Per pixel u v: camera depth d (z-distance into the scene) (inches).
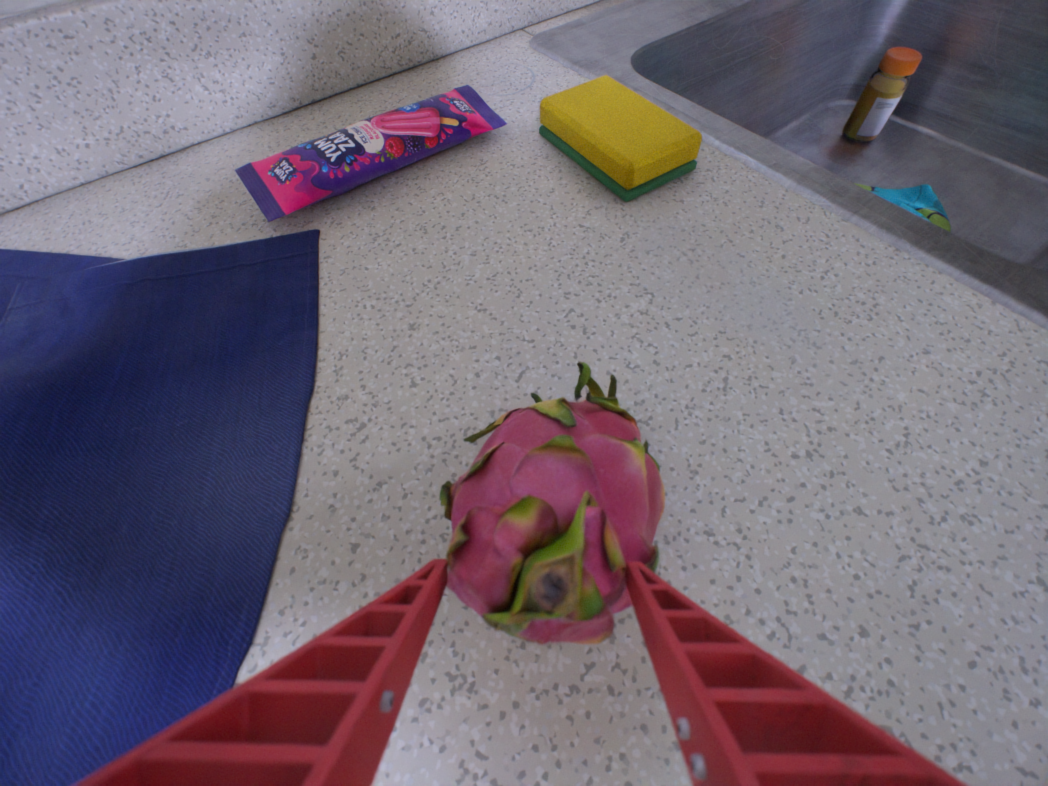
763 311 10.56
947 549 7.61
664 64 19.29
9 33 11.46
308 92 16.26
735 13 19.96
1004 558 7.51
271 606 7.47
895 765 2.27
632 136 12.62
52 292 11.38
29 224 13.25
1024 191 24.67
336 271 11.75
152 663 6.96
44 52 12.00
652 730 6.43
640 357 9.96
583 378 7.81
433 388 9.69
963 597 7.22
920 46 26.38
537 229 12.40
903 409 9.06
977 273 10.78
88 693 6.76
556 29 19.08
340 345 10.42
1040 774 6.06
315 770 2.17
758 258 11.51
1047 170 24.79
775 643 6.96
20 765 6.33
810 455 8.60
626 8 20.18
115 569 7.75
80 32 12.15
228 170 14.44
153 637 7.16
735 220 12.33
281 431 9.12
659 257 11.65
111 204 13.65
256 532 8.04
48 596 7.48
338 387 9.79
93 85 12.93
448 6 17.20
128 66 13.11
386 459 8.83
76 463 8.47
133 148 14.36
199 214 13.25
